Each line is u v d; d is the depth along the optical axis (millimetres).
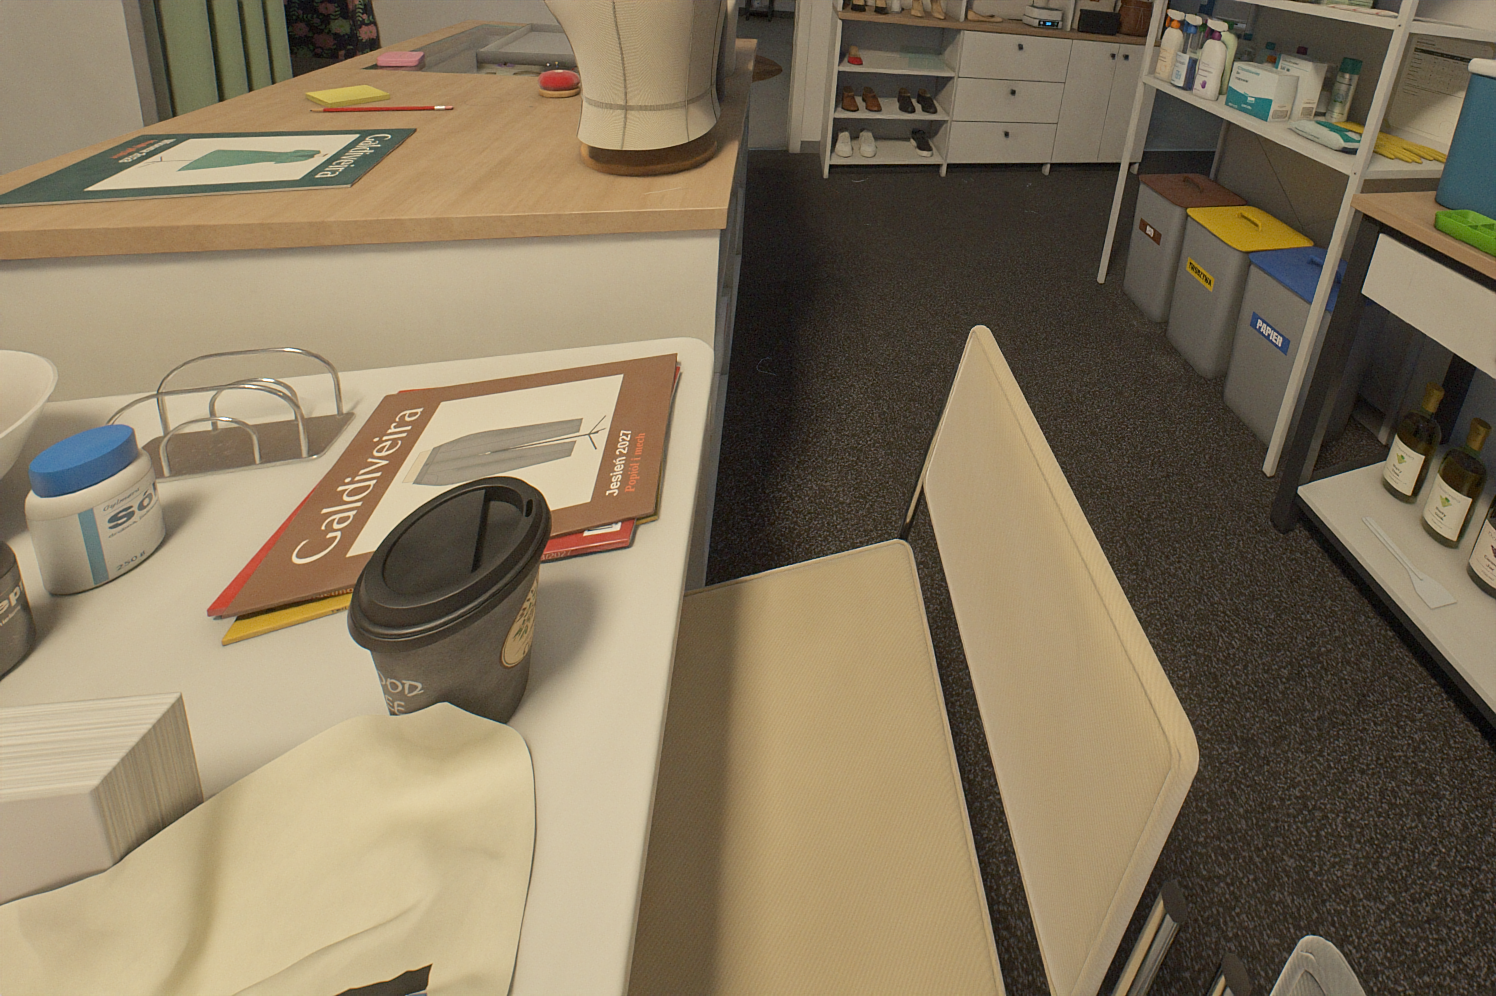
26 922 270
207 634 413
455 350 738
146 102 1438
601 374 661
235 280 643
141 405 569
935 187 3015
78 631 405
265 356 670
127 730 286
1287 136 1552
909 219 2637
